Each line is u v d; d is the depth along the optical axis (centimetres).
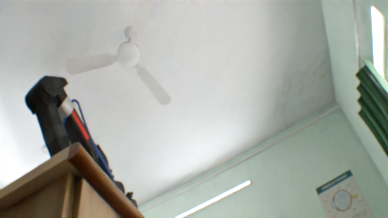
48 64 298.7
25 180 55.0
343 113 364.5
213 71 331.5
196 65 324.5
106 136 359.9
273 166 371.9
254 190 365.2
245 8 296.7
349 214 290.6
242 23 305.1
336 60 323.5
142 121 355.1
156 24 293.4
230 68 332.4
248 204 357.9
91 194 55.0
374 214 277.3
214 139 386.5
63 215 48.1
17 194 55.8
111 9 278.8
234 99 356.3
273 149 386.6
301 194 331.9
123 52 259.3
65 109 87.2
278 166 368.3
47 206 51.1
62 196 50.7
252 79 344.4
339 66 320.5
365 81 230.4
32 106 80.5
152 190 423.6
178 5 286.2
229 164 406.9
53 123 79.5
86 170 54.0
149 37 299.8
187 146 386.6
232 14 298.4
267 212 339.8
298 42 325.9
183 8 288.4
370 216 277.9
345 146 337.7
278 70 342.6
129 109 343.3
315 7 305.3
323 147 352.0
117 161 384.4
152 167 398.6
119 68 313.5
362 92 242.8
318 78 357.0
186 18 294.4
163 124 361.8
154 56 311.9
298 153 364.8
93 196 55.4
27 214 52.6
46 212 50.2
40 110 80.2
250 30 310.6
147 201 435.5
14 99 314.2
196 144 386.9
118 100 334.7
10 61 289.9
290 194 338.7
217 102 355.2
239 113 369.0
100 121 346.7
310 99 373.4
